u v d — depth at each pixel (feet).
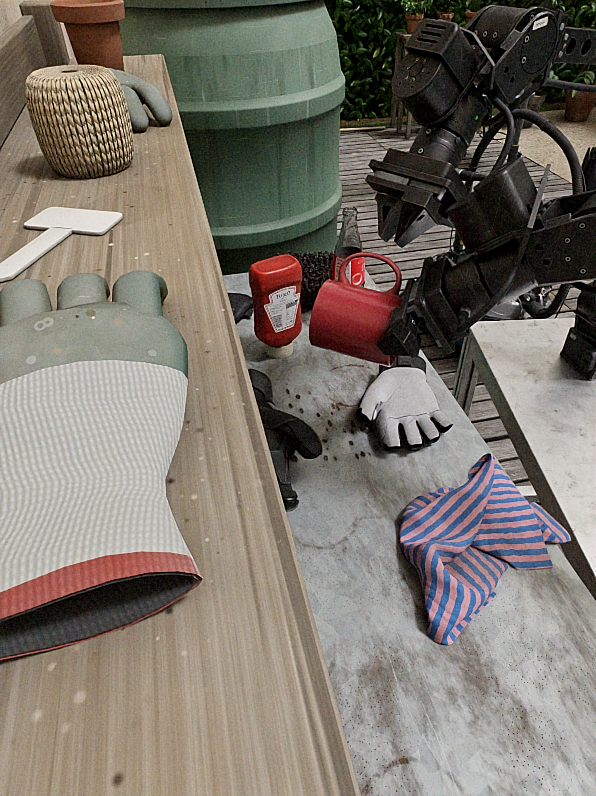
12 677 0.505
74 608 0.545
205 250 1.164
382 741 1.640
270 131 3.561
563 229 1.534
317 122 3.759
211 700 0.487
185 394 0.709
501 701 1.720
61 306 0.809
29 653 0.512
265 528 0.624
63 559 0.501
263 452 0.715
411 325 1.814
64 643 0.524
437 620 1.840
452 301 1.851
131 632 0.535
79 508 0.555
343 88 3.916
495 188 1.622
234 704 0.484
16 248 1.180
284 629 0.535
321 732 0.467
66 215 1.287
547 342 3.934
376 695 1.736
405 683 1.762
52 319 0.711
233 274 3.850
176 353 0.738
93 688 0.496
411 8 14.427
